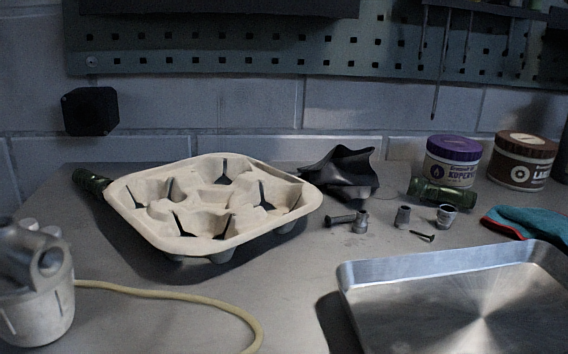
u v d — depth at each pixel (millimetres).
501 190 563
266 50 541
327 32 540
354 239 427
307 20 529
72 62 513
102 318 292
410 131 652
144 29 507
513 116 658
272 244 412
